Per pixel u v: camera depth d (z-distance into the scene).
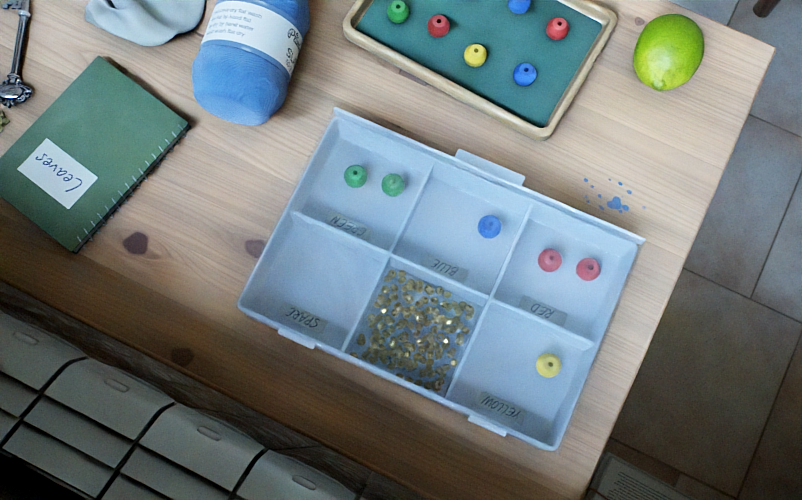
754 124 1.485
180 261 0.676
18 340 0.609
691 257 1.424
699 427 1.353
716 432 1.352
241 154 0.700
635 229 0.687
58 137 0.691
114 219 0.684
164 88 0.714
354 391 0.652
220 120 0.707
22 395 0.585
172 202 0.689
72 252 0.676
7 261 0.675
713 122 0.711
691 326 1.394
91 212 0.675
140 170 0.684
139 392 0.613
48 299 0.667
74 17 0.729
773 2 1.472
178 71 0.718
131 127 0.694
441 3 0.728
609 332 0.665
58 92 0.712
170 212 0.686
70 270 0.674
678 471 1.336
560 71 0.713
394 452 0.641
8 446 0.565
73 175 0.683
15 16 0.729
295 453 0.717
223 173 0.695
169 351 0.658
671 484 1.331
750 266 1.421
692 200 0.694
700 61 0.682
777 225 1.439
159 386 0.673
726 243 1.430
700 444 1.347
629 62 0.724
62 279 0.672
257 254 0.678
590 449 0.643
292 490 0.581
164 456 0.581
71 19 0.729
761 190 1.455
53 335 0.655
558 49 0.718
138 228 0.683
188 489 0.569
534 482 0.636
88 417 0.586
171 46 0.723
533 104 0.705
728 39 0.731
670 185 0.697
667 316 1.398
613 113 0.712
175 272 0.674
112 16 0.713
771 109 1.492
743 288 1.411
